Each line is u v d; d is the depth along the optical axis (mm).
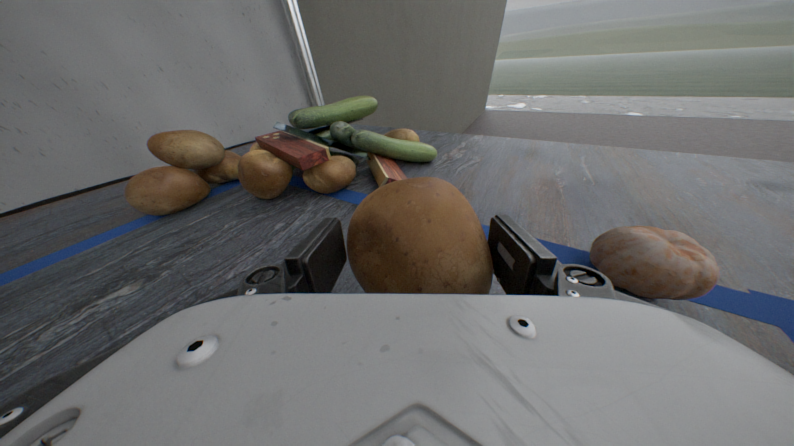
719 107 4026
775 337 146
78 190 428
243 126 585
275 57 599
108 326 174
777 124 3057
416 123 1765
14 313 188
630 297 60
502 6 3452
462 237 89
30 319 182
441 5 1582
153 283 208
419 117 1785
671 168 357
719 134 2825
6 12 292
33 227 298
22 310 190
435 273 85
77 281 214
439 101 2099
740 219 245
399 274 89
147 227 285
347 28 895
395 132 419
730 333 149
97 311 186
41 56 321
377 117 1258
